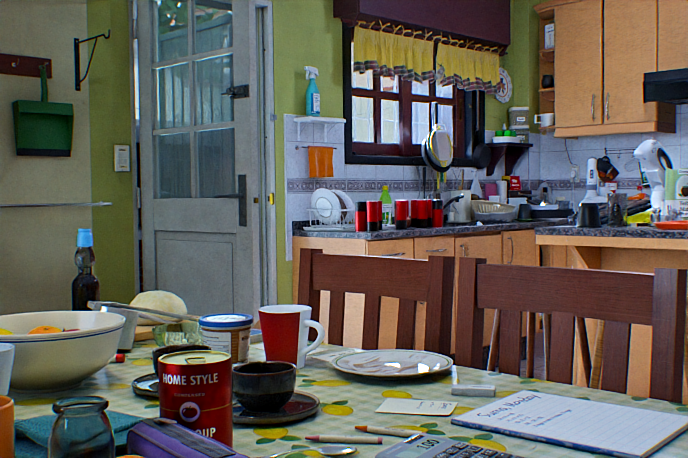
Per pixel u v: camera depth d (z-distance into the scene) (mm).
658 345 1261
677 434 975
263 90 4269
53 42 3400
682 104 5182
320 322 4237
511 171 5762
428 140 4971
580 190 5694
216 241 3345
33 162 3350
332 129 4565
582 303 1377
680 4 4873
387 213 4765
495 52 5467
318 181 4496
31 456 903
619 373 1322
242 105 3176
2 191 3262
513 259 4908
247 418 1026
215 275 3352
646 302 1287
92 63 3528
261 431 1015
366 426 1005
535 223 5039
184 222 3476
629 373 3471
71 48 3458
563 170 5778
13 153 3290
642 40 5043
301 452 931
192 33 3401
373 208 4040
